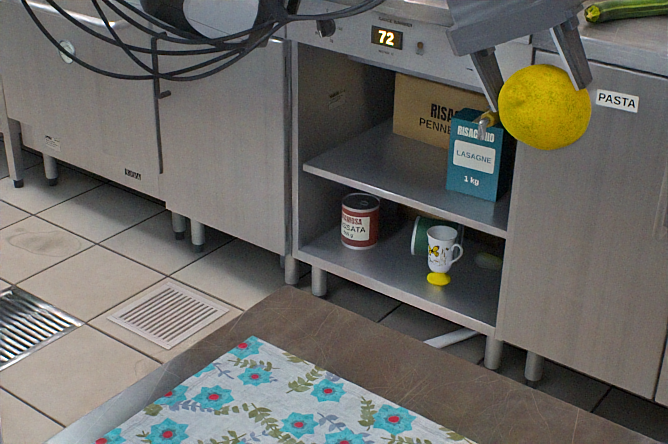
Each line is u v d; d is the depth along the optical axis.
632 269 1.897
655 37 1.767
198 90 2.471
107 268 2.749
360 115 2.552
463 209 2.193
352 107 2.509
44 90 2.876
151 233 2.936
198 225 2.788
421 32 2.000
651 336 1.927
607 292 1.951
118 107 2.692
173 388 0.830
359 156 2.444
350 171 2.364
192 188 2.632
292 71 2.281
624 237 1.882
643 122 1.770
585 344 2.031
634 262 1.889
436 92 2.445
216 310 2.562
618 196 1.857
